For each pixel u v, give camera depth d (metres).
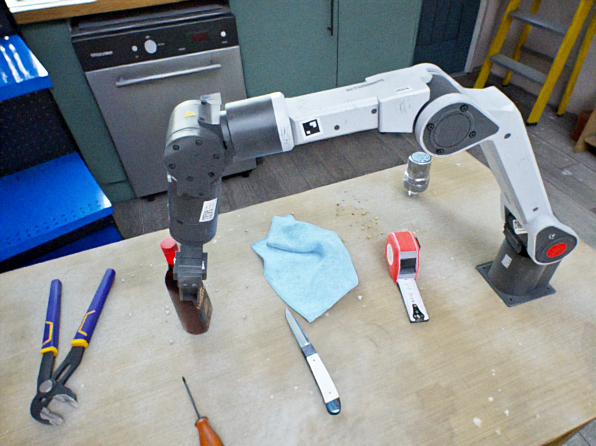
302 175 2.126
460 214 0.782
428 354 0.569
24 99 1.254
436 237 0.739
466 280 0.663
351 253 0.719
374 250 0.722
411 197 0.827
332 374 0.554
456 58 2.873
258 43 1.716
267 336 0.602
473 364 0.556
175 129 0.372
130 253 0.742
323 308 0.628
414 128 0.404
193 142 0.365
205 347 0.593
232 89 1.686
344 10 1.758
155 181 1.834
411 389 0.534
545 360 0.555
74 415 0.527
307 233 0.725
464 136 0.391
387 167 2.142
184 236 0.459
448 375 0.546
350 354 0.575
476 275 0.670
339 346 0.585
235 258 0.722
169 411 0.526
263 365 0.568
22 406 0.539
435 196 0.826
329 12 1.740
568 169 2.061
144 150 1.719
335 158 2.224
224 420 0.515
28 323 0.638
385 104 0.376
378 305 0.634
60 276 0.708
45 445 0.501
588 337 0.578
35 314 0.650
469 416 0.505
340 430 0.500
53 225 1.141
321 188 0.862
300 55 1.817
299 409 0.521
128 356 0.587
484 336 0.586
